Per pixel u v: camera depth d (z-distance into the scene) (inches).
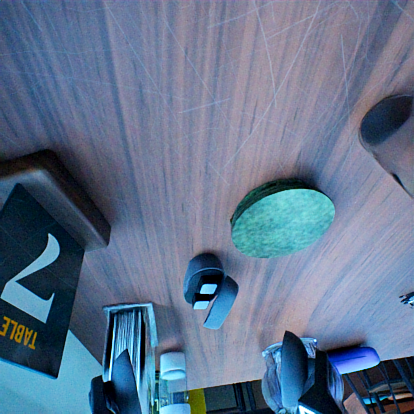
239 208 8.78
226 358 20.25
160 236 9.45
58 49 5.20
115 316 12.28
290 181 8.22
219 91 6.16
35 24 4.89
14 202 5.86
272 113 6.71
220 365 21.33
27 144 6.46
